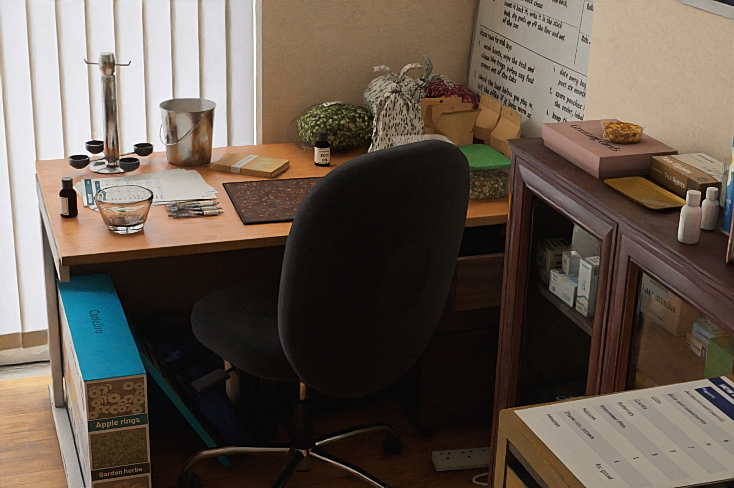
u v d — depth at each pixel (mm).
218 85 3577
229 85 3580
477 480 3262
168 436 3432
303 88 3589
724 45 2054
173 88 3527
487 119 3415
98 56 3430
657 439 1386
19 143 3443
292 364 2712
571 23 3119
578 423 1416
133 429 2929
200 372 3254
